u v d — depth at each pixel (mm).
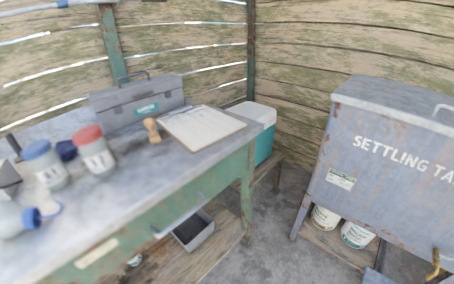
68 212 278
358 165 567
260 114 973
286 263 938
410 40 681
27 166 396
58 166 320
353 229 809
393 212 526
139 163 413
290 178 1557
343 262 809
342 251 834
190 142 482
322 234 937
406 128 414
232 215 996
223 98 1364
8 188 286
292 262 940
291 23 1089
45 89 536
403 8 636
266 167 1089
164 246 828
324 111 1216
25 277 167
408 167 444
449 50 568
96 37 615
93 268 277
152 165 406
